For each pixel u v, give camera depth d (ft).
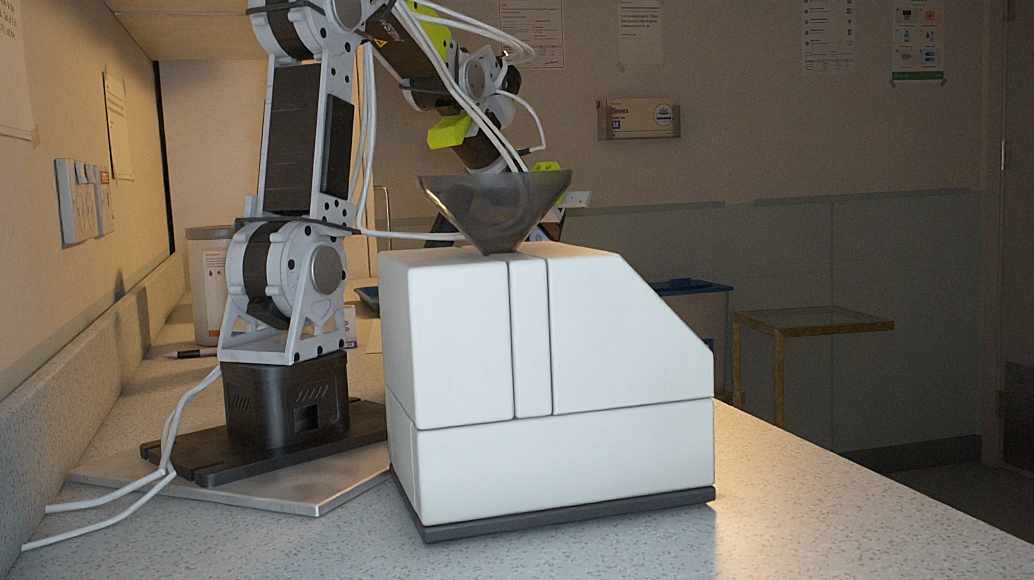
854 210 10.638
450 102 3.298
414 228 9.297
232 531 2.051
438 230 3.032
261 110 6.954
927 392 11.177
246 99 6.917
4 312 2.333
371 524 2.057
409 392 1.927
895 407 11.076
